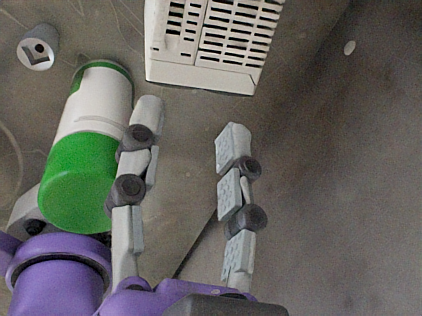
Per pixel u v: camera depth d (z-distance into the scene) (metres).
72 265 0.398
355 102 0.346
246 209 0.159
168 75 0.232
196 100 0.420
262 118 0.448
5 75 0.371
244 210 0.158
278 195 0.422
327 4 0.372
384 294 0.267
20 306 0.361
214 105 0.427
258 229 0.156
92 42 0.363
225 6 0.210
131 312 0.104
